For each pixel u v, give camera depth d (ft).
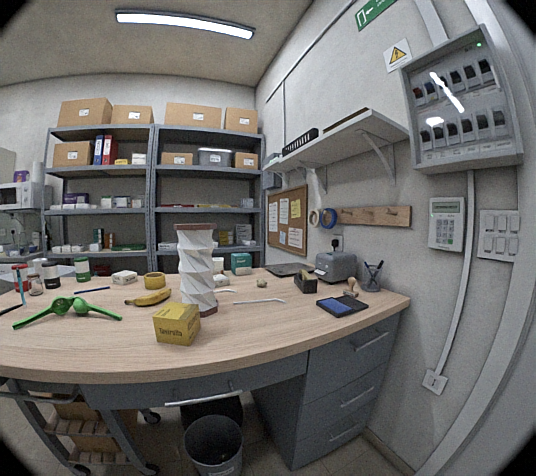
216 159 5.980
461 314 1.432
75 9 2.054
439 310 1.674
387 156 2.303
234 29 3.977
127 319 1.499
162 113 6.010
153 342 1.235
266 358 1.257
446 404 1.329
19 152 3.900
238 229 7.051
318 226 3.590
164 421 2.581
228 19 3.717
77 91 4.550
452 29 1.040
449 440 1.102
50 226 4.740
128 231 5.986
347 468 1.760
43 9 1.560
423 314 1.856
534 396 0.600
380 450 1.911
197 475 1.677
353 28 2.315
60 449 1.014
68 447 1.394
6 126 3.438
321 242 3.806
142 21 3.122
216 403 2.492
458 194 1.497
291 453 1.737
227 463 1.490
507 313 0.986
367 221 2.656
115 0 2.313
